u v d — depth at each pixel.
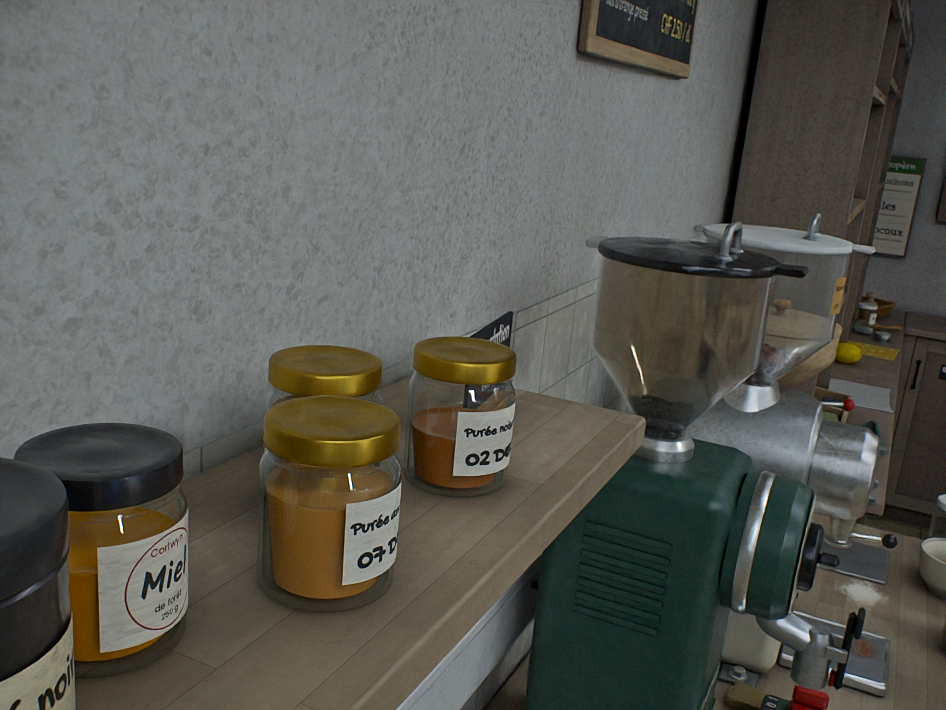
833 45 1.845
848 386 2.874
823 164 1.899
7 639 0.246
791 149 1.919
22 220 0.424
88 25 0.436
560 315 1.144
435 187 0.783
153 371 0.520
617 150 1.230
